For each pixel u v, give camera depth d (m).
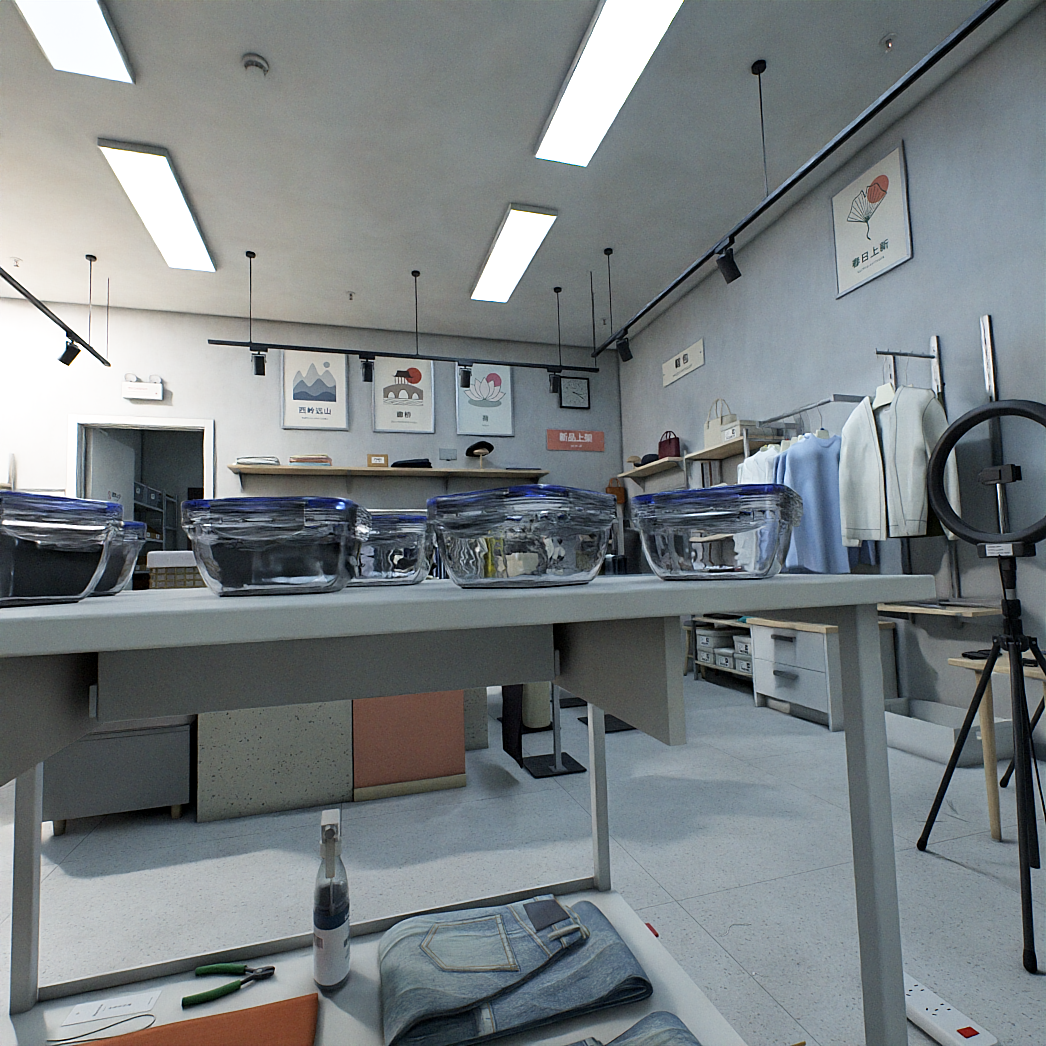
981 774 2.214
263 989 0.855
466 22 2.324
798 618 0.600
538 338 5.575
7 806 2.202
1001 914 1.356
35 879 0.846
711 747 2.635
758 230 3.861
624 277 4.439
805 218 3.510
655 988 0.832
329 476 5.030
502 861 1.673
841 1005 1.097
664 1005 0.800
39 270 4.075
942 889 1.465
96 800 1.946
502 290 4.502
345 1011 0.807
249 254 3.923
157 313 4.736
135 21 2.276
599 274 4.380
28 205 3.368
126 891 1.577
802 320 3.542
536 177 3.264
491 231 3.775
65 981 0.856
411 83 2.607
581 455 5.730
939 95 2.716
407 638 0.646
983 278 2.537
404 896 1.510
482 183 3.301
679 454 4.689
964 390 2.620
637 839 1.781
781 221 3.703
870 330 3.085
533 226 3.667
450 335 5.434
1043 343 2.322
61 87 2.570
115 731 1.967
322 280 4.339
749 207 3.605
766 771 2.316
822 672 2.872
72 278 4.197
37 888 0.851
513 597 0.408
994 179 2.490
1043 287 2.320
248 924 1.410
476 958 0.858
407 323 5.143
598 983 0.815
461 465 5.374
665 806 2.015
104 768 1.959
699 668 4.400
